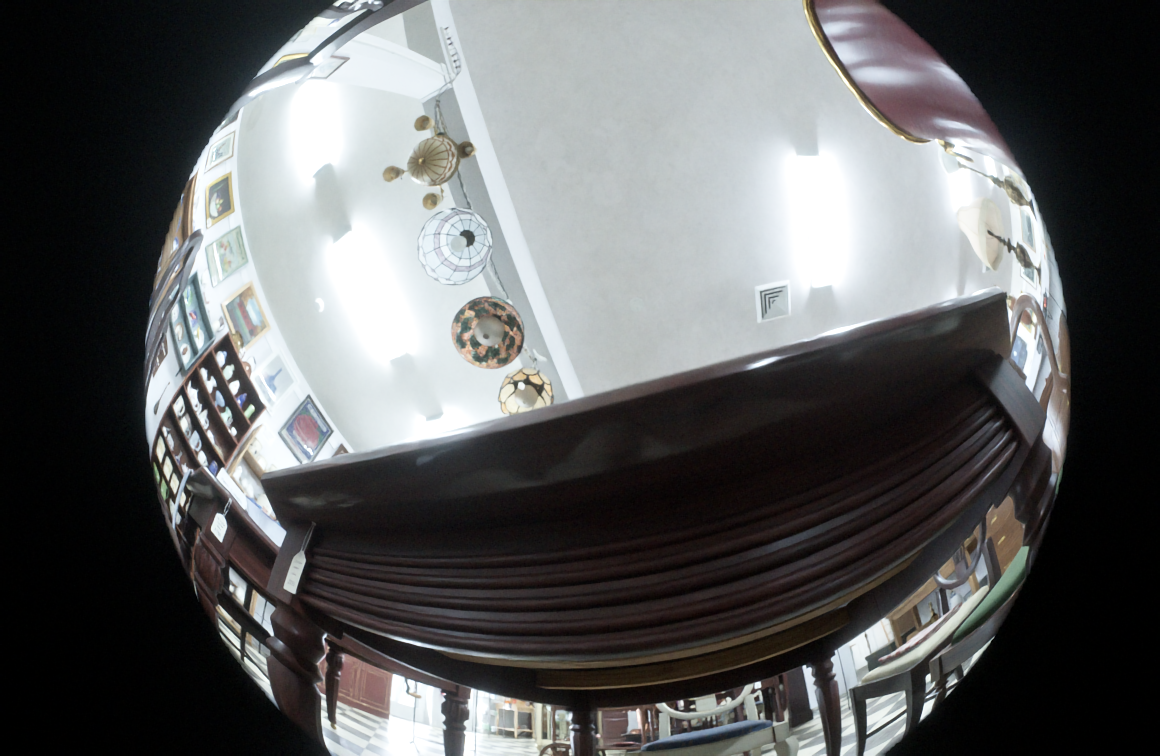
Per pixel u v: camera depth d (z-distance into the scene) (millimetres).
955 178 1811
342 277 2312
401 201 2053
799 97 1794
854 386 180
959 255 2396
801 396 181
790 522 172
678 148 2153
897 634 1753
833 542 152
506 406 2201
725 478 216
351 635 255
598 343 3040
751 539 173
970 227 974
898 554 123
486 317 1760
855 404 188
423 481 209
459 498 219
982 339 162
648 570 179
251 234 1808
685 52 1667
